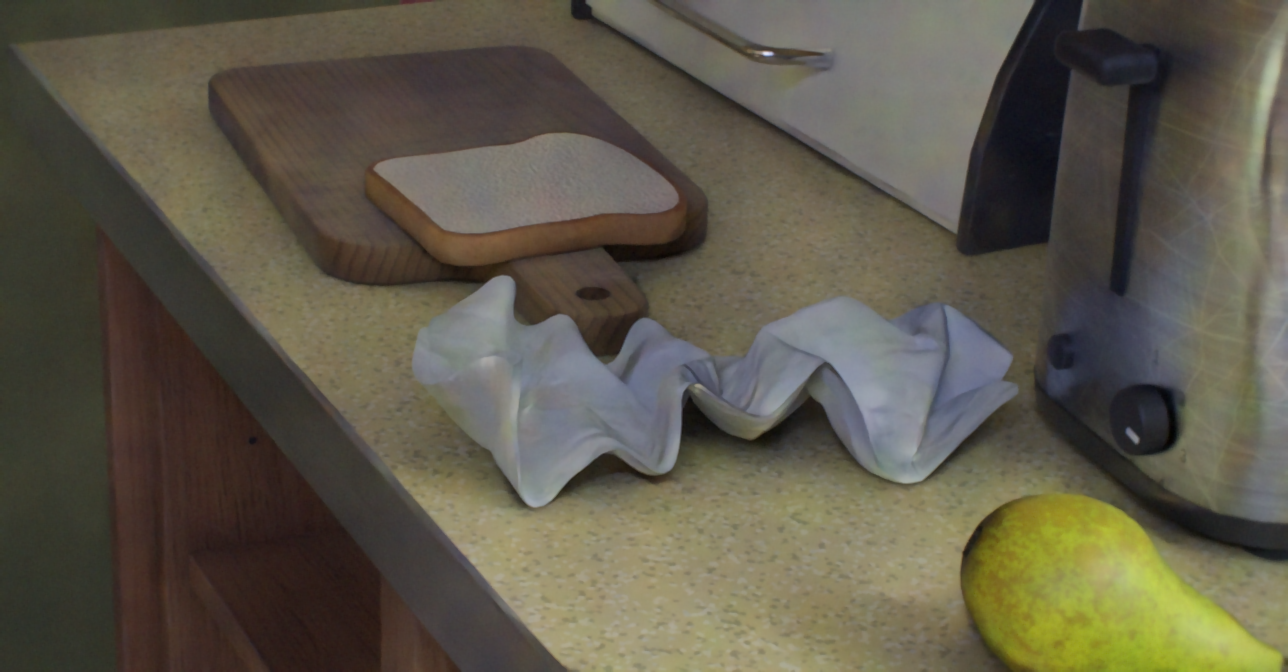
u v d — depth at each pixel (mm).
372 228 1157
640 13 1439
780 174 1284
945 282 1168
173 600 1542
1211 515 942
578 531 952
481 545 940
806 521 963
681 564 932
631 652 877
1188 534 962
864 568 933
